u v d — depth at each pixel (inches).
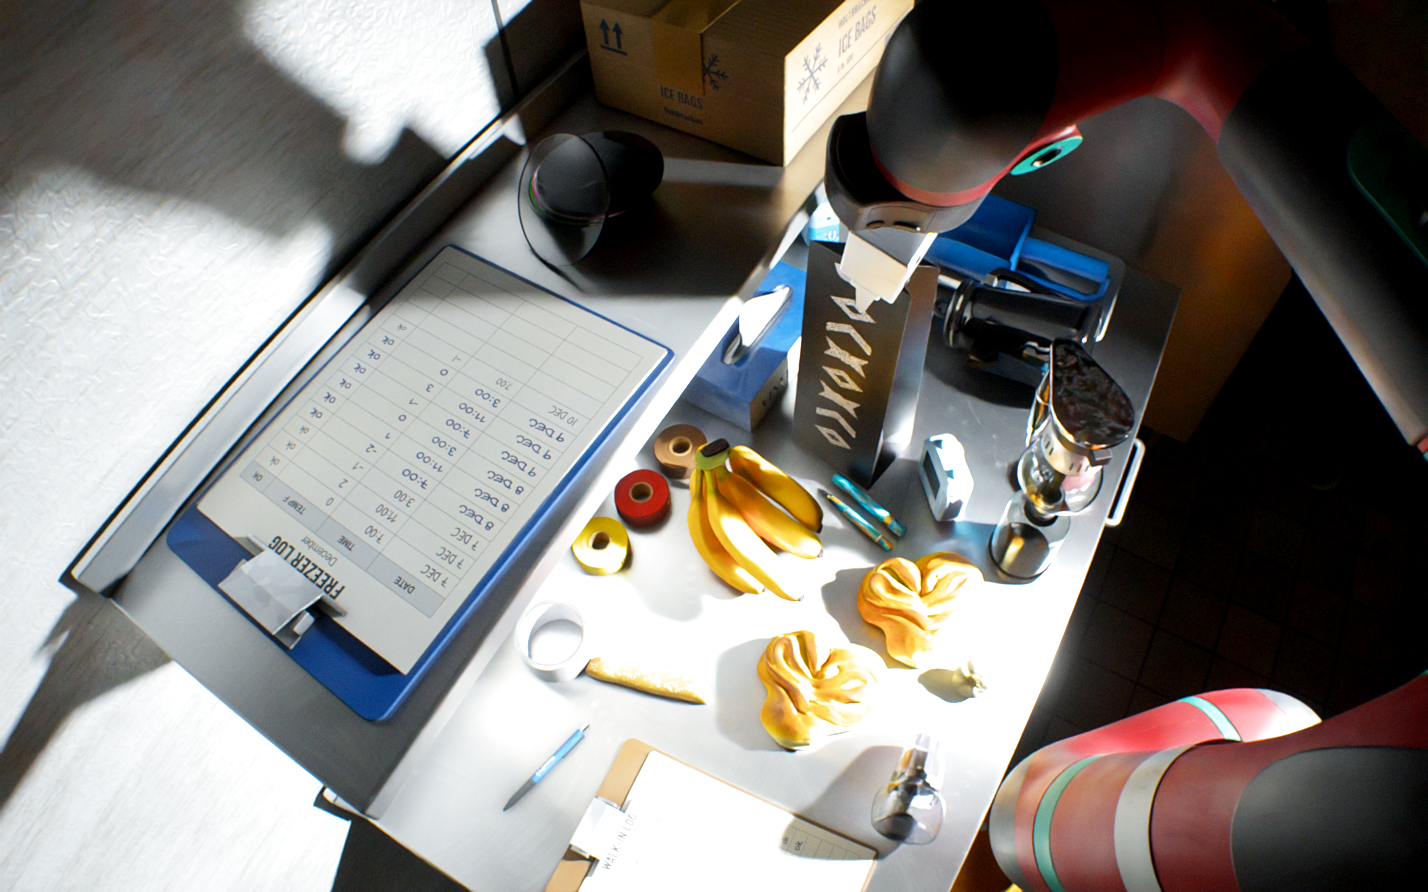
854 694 39.32
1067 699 75.12
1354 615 77.61
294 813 34.31
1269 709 24.49
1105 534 83.37
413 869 47.08
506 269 26.62
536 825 38.32
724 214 27.73
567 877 36.97
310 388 24.43
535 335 25.11
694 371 25.47
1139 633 77.97
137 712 24.31
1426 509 83.27
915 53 15.79
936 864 36.97
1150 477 86.49
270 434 23.63
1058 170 66.21
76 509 19.98
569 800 38.91
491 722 40.86
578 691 41.62
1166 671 75.94
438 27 24.59
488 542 21.72
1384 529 82.29
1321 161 14.02
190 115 18.63
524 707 41.24
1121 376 50.37
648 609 43.74
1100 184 65.09
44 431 18.33
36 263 16.56
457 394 24.11
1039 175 67.55
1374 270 13.46
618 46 28.18
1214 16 15.40
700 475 41.37
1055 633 42.39
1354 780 10.56
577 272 26.61
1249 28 15.02
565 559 45.26
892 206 20.55
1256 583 79.95
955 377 50.55
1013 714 40.38
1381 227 13.28
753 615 43.44
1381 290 13.41
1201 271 65.96
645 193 26.36
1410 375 13.26
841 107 30.54
